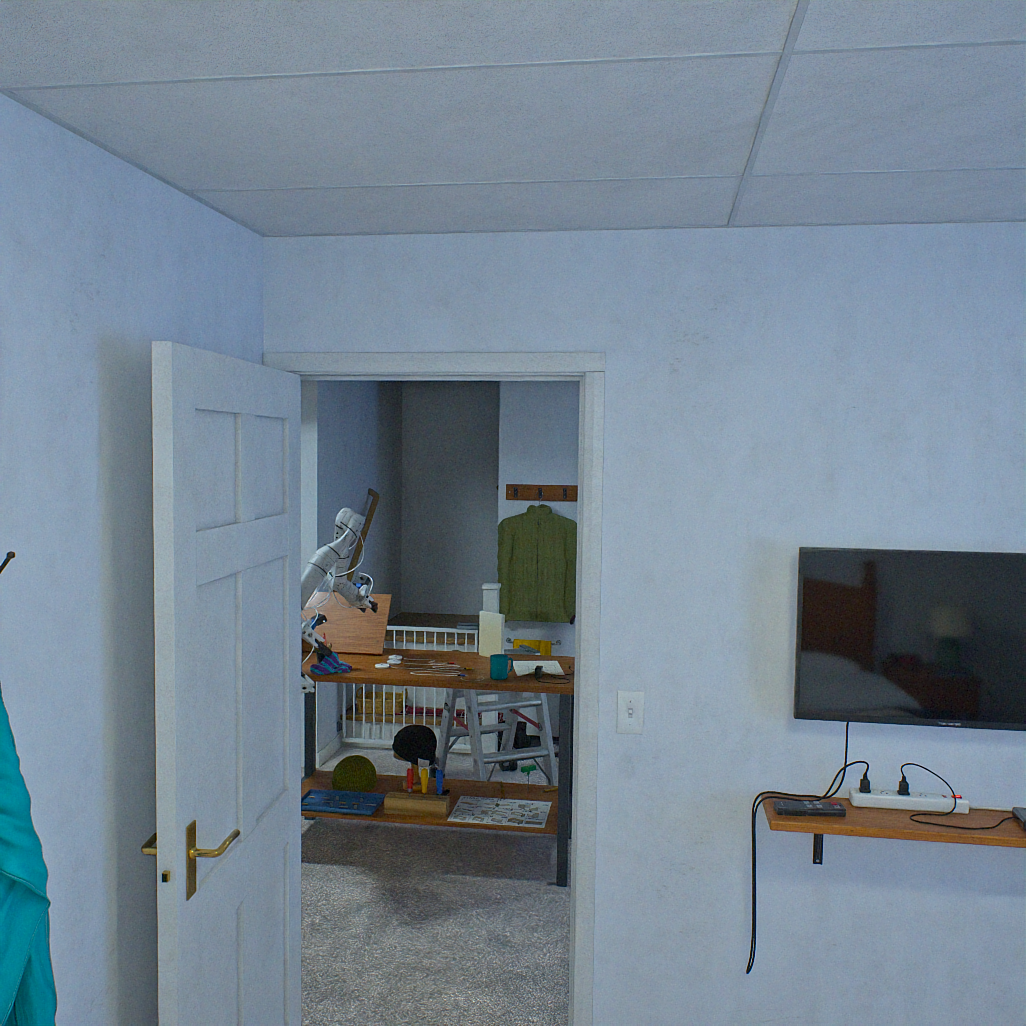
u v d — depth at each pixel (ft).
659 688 8.188
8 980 4.824
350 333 8.401
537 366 8.135
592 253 8.048
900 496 7.800
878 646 7.650
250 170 6.465
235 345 7.959
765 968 8.199
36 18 4.200
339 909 12.479
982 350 7.639
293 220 7.871
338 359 8.384
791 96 4.996
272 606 7.987
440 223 7.907
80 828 5.937
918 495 7.779
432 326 8.289
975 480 7.707
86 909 6.021
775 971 8.188
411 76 4.797
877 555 7.606
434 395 23.317
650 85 4.872
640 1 3.966
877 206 7.179
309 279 8.427
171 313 6.902
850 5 3.976
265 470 7.751
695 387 7.990
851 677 7.697
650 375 8.038
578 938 8.389
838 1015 8.131
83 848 5.974
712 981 8.274
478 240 8.184
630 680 8.221
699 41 4.343
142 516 6.573
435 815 13.618
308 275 8.426
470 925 12.105
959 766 7.860
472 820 13.502
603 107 5.192
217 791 6.855
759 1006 8.227
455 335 8.264
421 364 8.280
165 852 6.075
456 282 8.234
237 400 6.981
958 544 7.756
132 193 6.357
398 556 23.426
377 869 13.680
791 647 8.003
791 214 7.453
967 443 7.699
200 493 6.456
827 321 7.801
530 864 13.914
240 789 7.237
